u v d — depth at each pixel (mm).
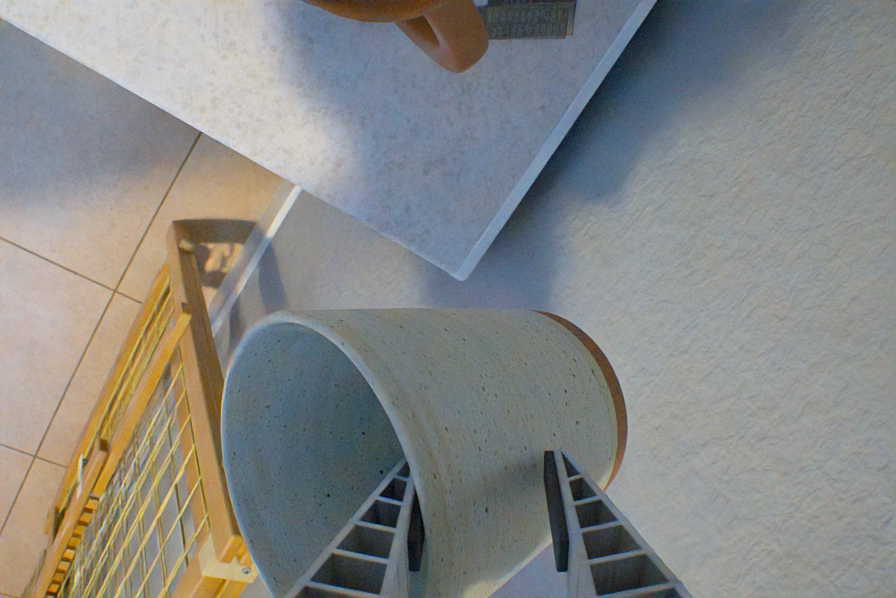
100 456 790
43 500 1159
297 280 834
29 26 309
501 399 143
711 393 300
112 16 321
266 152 380
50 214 962
